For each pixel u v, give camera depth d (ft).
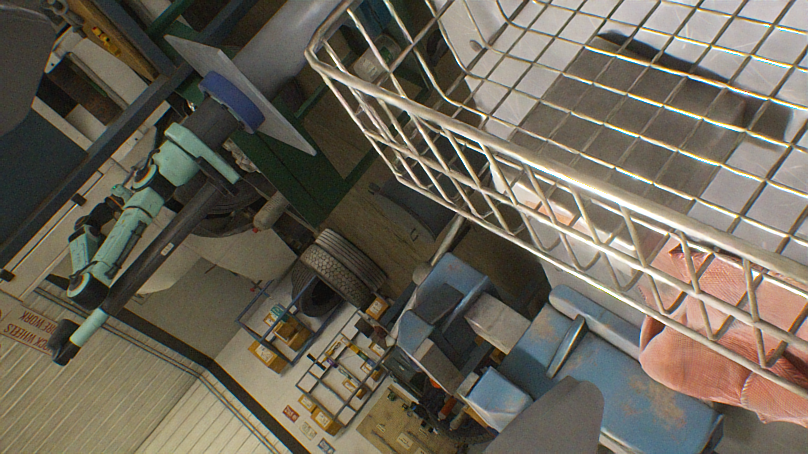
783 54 1.103
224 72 5.523
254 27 14.349
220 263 15.993
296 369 39.017
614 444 2.753
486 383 2.860
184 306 37.417
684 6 1.002
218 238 15.604
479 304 3.189
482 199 13.504
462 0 1.050
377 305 37.863
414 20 9.267
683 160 1.220
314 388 38.025
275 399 38.577
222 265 16.066
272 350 37.144
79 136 12.976
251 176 9.235
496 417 2.861
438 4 1.696
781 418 1.976
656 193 1.207
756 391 1.982
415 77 9.142
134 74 12.426
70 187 6.361
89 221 5.901
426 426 35.204
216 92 5.637
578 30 1.405
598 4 1.300
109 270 5.268
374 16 8.089
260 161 7.423
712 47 0.947
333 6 5.947
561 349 2.854
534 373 2.896
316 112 16.569
